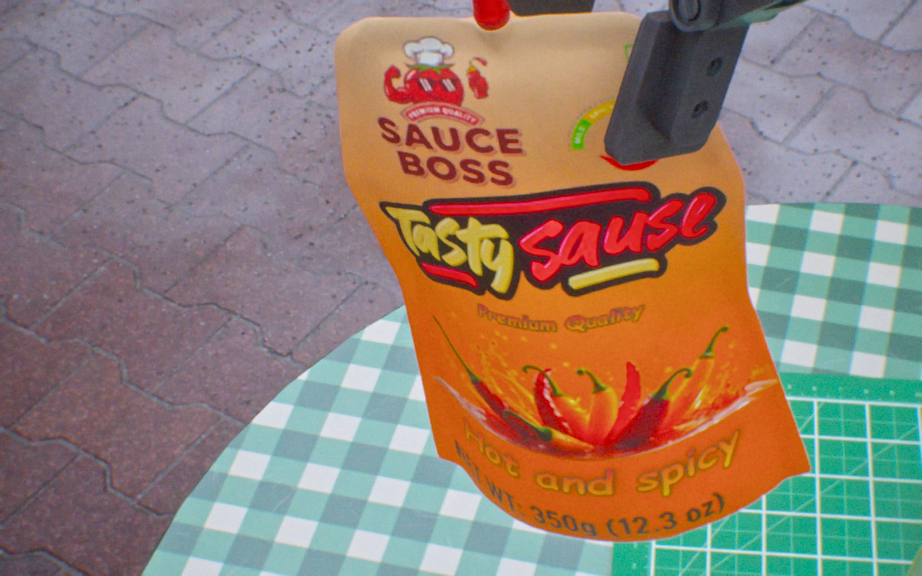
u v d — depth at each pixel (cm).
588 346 59.7
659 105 52.3
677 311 59.5
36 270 273.9
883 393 106.7
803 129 293.1
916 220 116.8
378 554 99.8
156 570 99.3
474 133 55.8
